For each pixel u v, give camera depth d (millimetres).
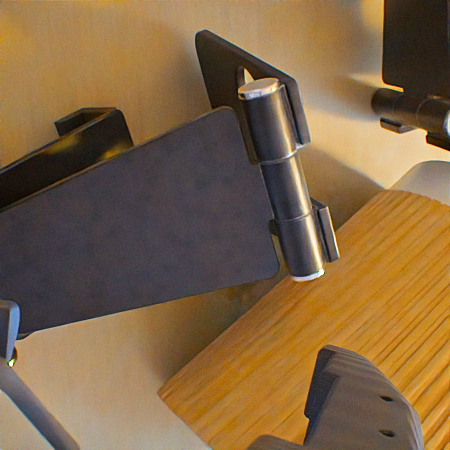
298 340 196
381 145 257
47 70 207
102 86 214
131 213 170
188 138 166
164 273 177
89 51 209
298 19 230
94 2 205
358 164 255
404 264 200
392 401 90
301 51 234
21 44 202
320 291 205
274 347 198
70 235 169
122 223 171
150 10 212
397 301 194
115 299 178
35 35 202
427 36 211
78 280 174
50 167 186
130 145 204
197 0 216
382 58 242
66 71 209
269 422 183
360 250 210
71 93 211
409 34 221
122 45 212
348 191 257
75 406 243
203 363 212
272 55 231
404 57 227
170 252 176
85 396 243
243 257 180
